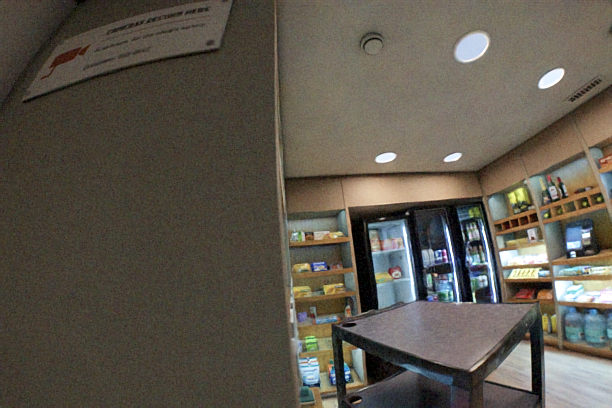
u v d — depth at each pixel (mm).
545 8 495
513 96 1078
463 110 1268
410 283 2054
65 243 113
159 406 89
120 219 125
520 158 1764
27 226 111
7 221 108
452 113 1306
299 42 793
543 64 779
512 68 856
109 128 146
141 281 114
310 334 2097
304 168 2025
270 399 100
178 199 133
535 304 514
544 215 1527
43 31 183
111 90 160
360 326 824
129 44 177
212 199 135
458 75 966
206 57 177
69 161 133
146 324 106
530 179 1683
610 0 361
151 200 131
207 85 165
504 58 803
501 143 1732
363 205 2170
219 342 109
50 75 160
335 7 645
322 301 2220
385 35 767
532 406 393
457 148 1823
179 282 117
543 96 1031
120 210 126
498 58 811
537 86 946
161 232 125
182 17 196
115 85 162
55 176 128
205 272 121
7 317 85
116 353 96
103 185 130
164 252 122
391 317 878
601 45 556
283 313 118
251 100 163
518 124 1398
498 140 1675
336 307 2210
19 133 136
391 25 717
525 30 621
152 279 116
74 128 144
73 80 158
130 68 170
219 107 158
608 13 408
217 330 111
